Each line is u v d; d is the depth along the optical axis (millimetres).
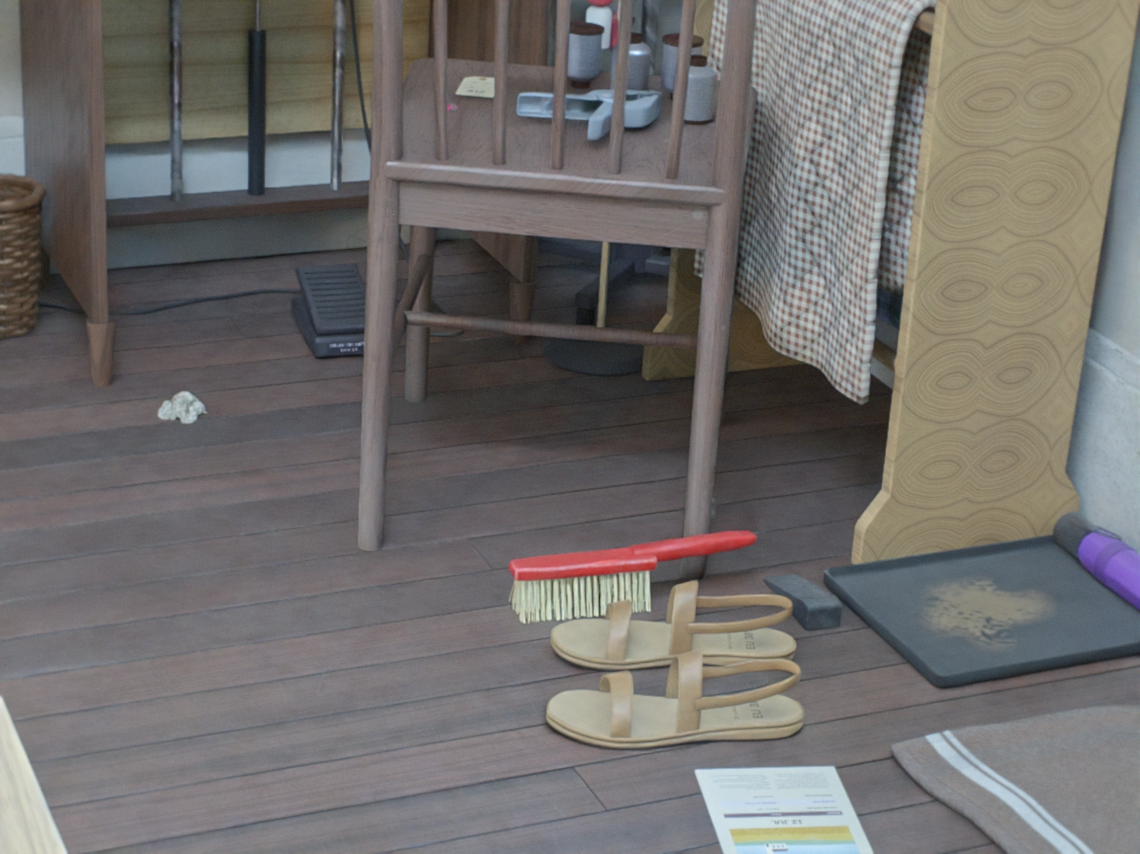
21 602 2636
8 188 3339
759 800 2357
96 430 3058
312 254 3693
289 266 3639
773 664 2487
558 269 3698
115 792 2305
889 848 2297
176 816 2274
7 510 2838
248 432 3080
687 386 3305
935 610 2737
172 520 2839
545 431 3138
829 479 3054
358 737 2422
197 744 2392
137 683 2493
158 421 3095
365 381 2735
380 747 2408
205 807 2291
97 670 2513
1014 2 2606
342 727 2438
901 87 2785
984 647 2664
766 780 2391
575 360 3323
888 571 2817
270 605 2664
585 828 2297
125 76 3443
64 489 2898
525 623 2661
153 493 2903
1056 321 2801
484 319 2913
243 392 3196
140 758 2363
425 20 3592
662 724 2453
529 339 3427
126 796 2300
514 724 2463
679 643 2580
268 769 2358
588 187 2638
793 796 2368
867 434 3191
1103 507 2911
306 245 3692
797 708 2487
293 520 2858
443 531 2855
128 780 2326
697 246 2666
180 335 3363
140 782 2324
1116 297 2875
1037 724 2505
